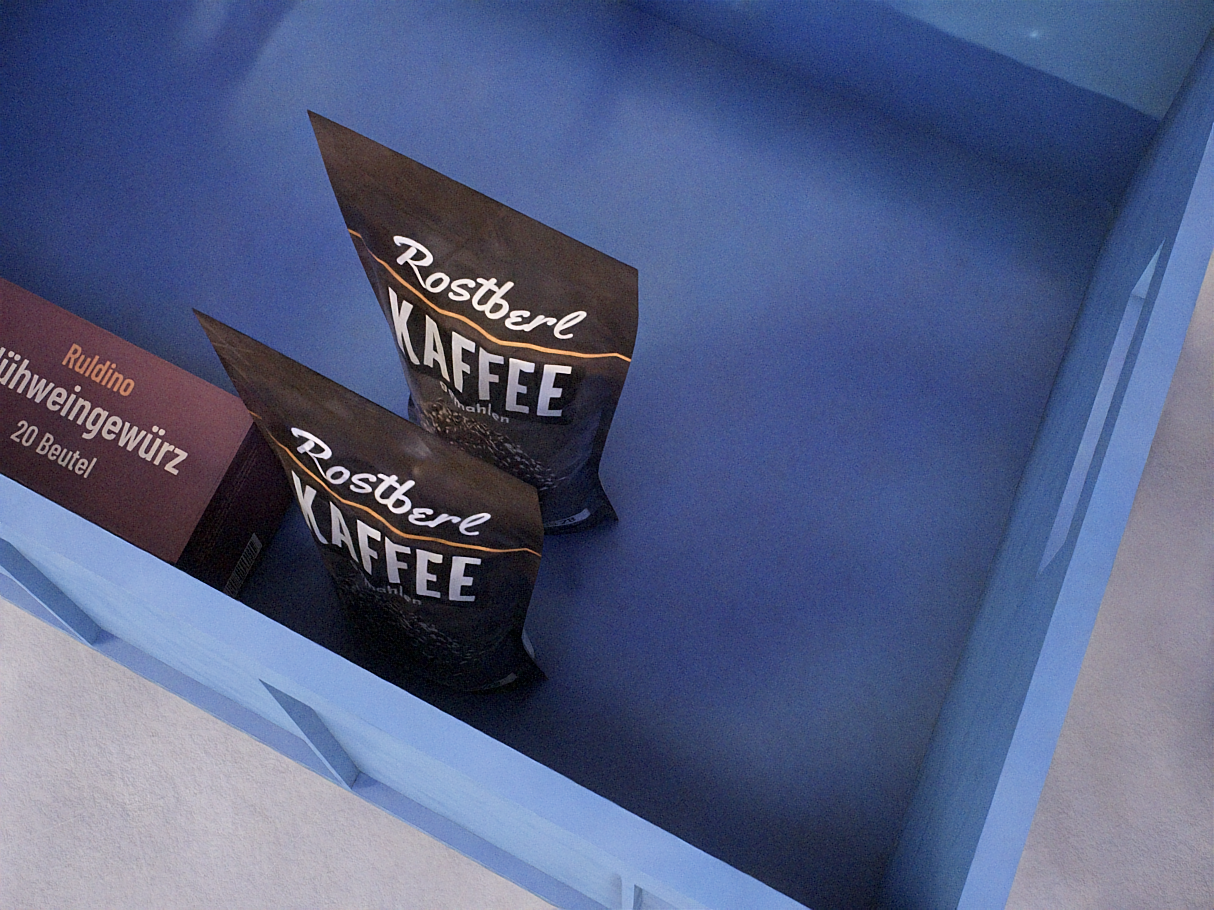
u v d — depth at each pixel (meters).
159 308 0.695
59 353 0.600
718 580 0.644
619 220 0.708
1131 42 0.612
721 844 0.604
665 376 0.679
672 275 0.697
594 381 0.534
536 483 0.590
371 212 0.509
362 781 0.607
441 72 0.739
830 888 0.597
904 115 0.719
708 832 0.606
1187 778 0.624
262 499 0.625
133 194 0.717
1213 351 0.694
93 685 0.646
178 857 0.619
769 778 0.613
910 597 0.640
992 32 0.645
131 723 0.640
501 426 0.564
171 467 0.581
